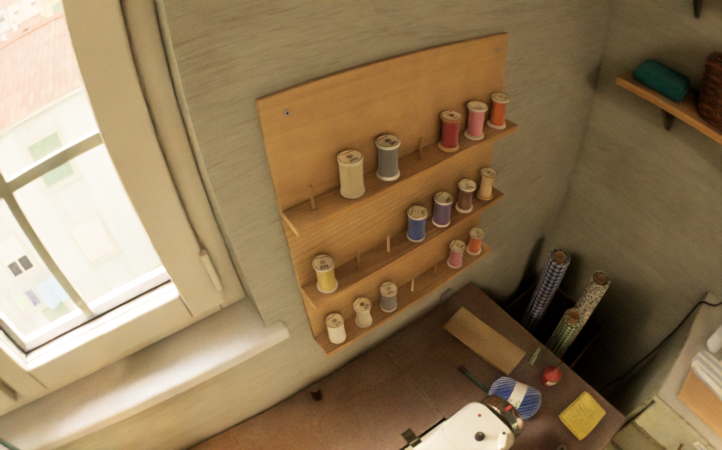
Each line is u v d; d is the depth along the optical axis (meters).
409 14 0.449
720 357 0.610
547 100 0.763
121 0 0.304
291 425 0.719
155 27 0.346
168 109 0.408
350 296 0.676
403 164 0.548
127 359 0.541
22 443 0.369
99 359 0.483
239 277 0.630
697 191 0.736
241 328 0.603
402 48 0.473
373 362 0.835
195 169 0.472
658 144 0.799
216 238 0.549
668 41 0.658
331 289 0.570
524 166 0.847
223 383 0.616
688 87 0.601
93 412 0.455
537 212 1.048
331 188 0.514
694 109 0.567
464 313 0.918
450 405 0.745
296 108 0.418
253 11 0.339
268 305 0.579
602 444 0.619
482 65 0.562
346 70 0.434
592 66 0.825
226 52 0.347
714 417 0.494
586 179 1.051
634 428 0.682
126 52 0.323
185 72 0.332
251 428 0.709
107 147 0.362
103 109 0.338
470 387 0.774
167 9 0.286
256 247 0.505
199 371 0.539
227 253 0.576
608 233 1.046
